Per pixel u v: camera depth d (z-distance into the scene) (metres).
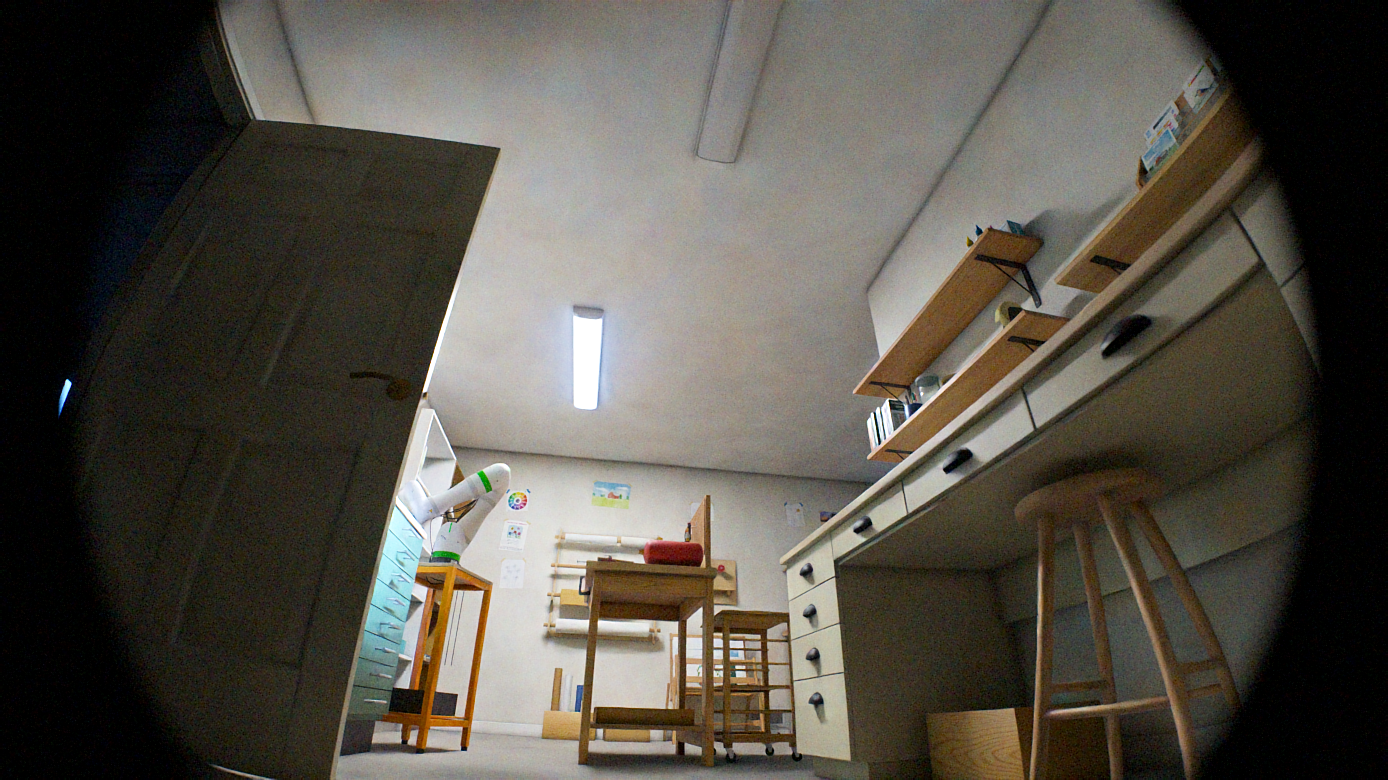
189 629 1.059
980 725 1.309
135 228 2.718
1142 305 0.780
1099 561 1.450
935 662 1.701
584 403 4.330
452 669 4.270
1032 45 1.914
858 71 2.111
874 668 1.660
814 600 1.928
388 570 1.962
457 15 1.918
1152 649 1.272
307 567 1.192
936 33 1.955
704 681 2.403
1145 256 0.757
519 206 2.737
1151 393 0.848
